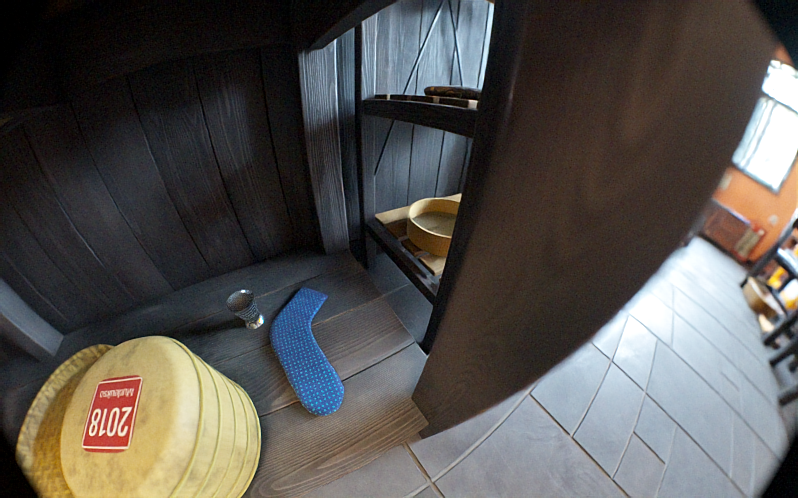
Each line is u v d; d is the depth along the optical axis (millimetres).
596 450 287
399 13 342
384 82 438
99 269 264
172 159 289
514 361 95
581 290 59
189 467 94
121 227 273
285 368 306
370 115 396
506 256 84
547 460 295
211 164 343
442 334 150
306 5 213
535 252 71
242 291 356
